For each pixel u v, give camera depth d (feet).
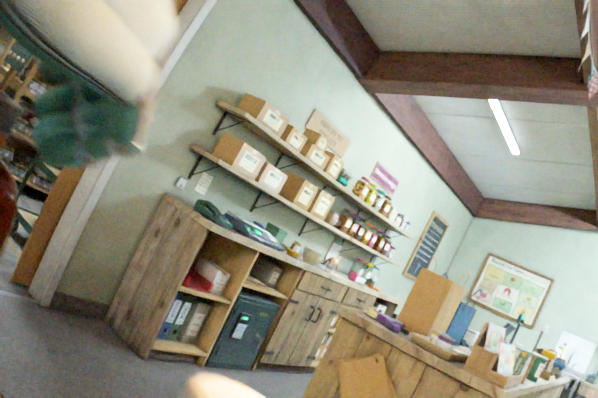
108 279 8.892
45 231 7.943
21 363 5.433
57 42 0.369
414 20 12.710
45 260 7.817
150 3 0.479
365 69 14.112
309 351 13.436
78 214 7.968
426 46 13.761
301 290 12.406
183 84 9.336
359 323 6.673
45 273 7.702
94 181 8.140
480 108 16.637
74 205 8.081
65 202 8.220
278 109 11.972
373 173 16.588
